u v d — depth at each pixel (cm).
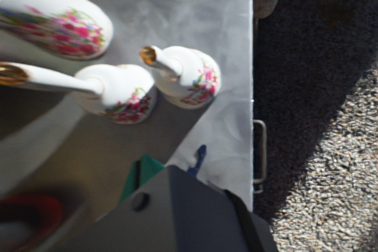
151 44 29.8
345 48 123.3
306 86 120.5
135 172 12.5
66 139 28.3
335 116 122.5
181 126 30.3
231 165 31.1
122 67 26.4
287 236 119.0
